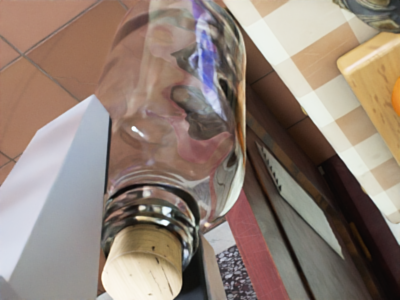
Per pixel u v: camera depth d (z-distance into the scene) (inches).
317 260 45.43
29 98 54.49
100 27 51.46
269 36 14.85
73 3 49.25
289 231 42.45
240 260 82.13
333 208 63.26
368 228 66.45
